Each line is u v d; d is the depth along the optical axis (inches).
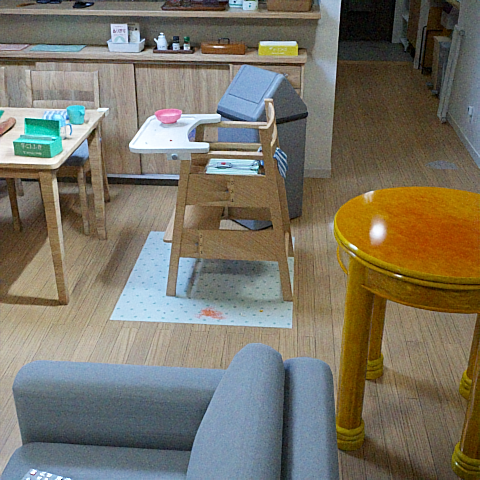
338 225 83.52
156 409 68.18
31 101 153.86
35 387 68.66
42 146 110.26
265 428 51.33
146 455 68.30
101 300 124.25
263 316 119.49
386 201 90.24
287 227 136.50
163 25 165.81
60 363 70.95
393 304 123.33
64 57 159.72
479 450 84.11
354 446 90.10
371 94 257.36
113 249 142.41
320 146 176.22
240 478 46.48
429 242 79.43
